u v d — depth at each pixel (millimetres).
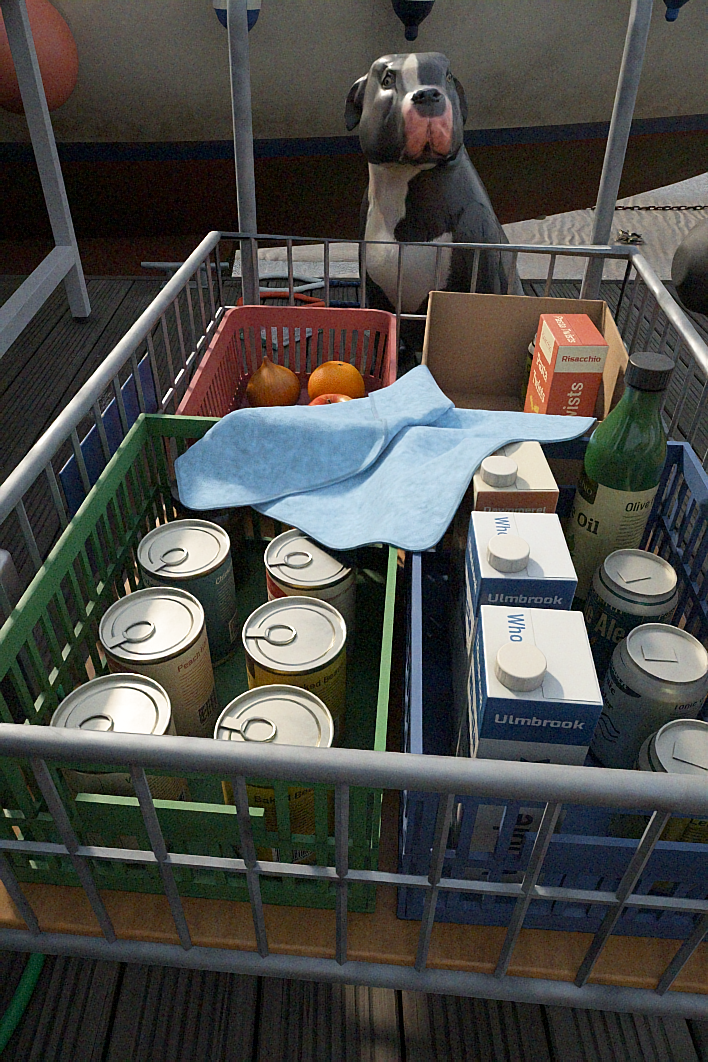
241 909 483
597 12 2704
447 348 1016
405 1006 761
